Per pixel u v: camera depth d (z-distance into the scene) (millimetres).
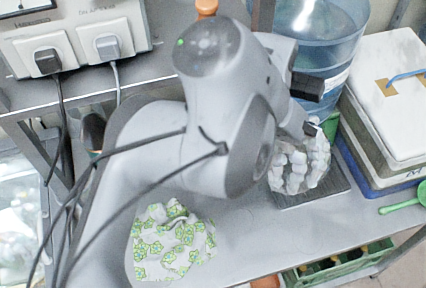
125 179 407
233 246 1032
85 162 1175
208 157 347
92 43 644
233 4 806
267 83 406
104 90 678
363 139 1026
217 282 981
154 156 392
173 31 761
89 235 367
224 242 1038
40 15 583
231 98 360
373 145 984
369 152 1012
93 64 682
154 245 1026
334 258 1466
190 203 1101
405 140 910
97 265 350
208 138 355
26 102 665
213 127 362
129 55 690
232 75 349
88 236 366
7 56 624
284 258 1014
